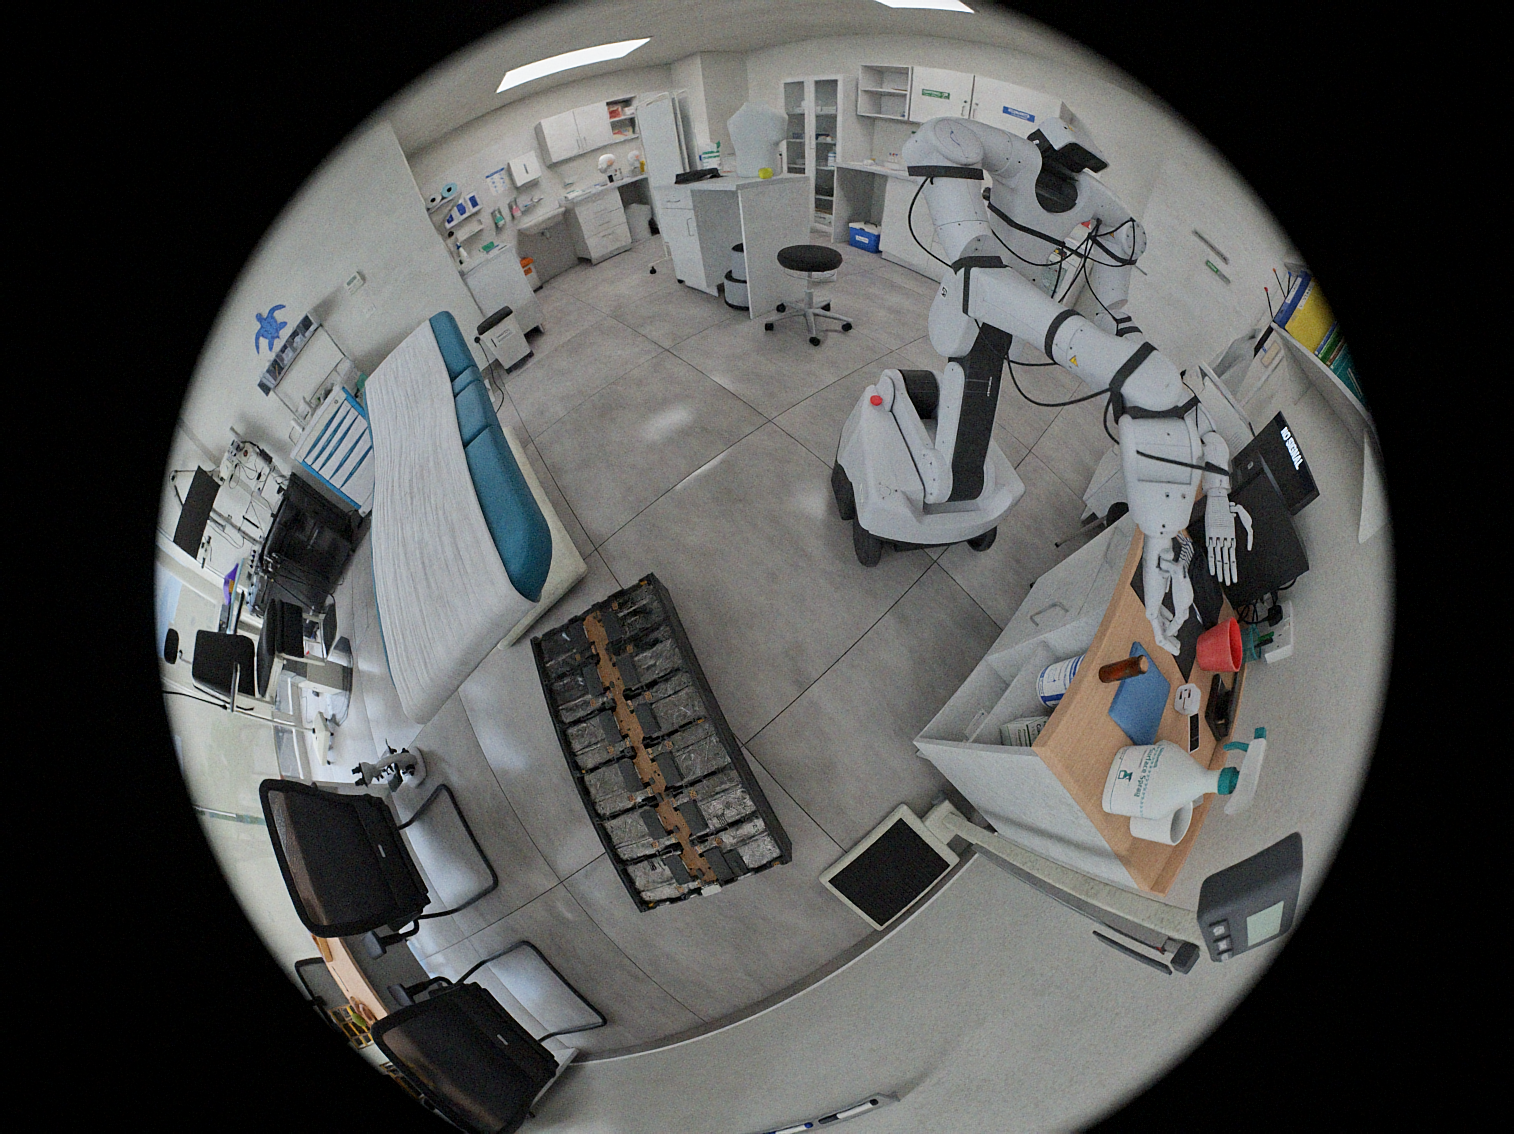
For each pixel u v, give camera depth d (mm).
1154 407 193
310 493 1007
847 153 1546
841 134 1336
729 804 897
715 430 1519
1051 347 300
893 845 893
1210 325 635
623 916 858
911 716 1088
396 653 581
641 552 1324
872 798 1004
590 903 869
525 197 1583
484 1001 348
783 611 1226
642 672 1034
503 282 1486
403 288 883
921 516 968
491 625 642
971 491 892
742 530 1337
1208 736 318
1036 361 1750
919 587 1236
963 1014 311
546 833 961
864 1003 514
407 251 695
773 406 1559
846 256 2285
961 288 383
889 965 623
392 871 453
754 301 1752
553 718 971
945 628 1182
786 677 1151
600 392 1684
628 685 1009
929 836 896
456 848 893
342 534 1303
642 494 1416
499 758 1055
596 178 1894
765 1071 353
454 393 914
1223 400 415
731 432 1510
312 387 680
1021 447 1462
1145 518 243
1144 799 246
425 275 953
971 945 507
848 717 1098
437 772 1013
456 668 614
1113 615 429
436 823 923
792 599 1239
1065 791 378
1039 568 1243
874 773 1032
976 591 1222
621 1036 595
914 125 1099
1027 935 411
